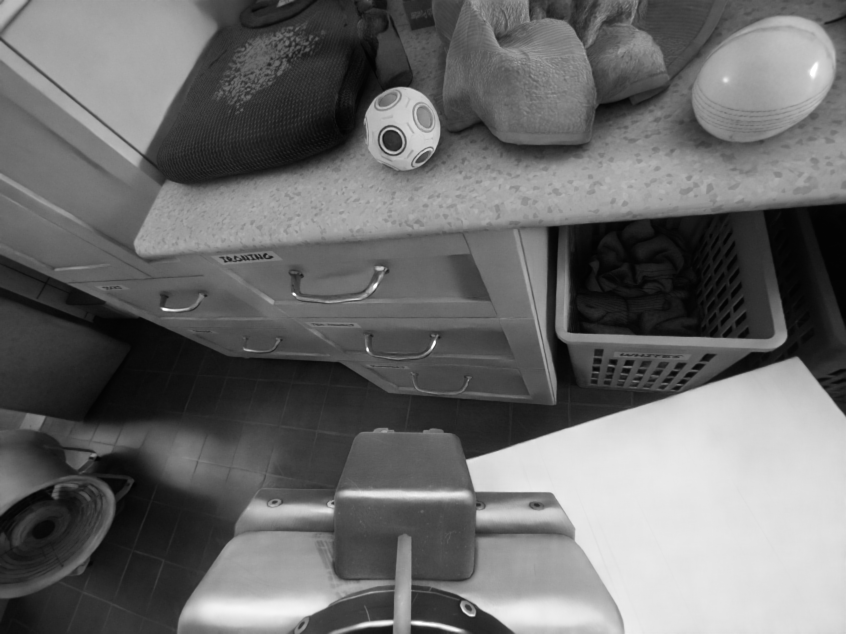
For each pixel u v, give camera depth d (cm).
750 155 27.8
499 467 43.0
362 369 97.0
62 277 95.8
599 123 33.5
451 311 57.7
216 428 144.9
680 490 36.8
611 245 97.5
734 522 34.6
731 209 28.4
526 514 11.6
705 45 33.1
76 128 47.2
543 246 69.3
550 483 40.7
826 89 23.6
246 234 44.0
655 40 34.3
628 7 32.7
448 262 47.0
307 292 61.4
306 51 45.7
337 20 47.5
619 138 32.2
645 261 94.1
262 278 59.3
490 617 7.7
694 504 36.0
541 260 65.2
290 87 42.8
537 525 11.1
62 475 124.6
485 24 31.3
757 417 37.1
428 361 82.4
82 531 135.3
